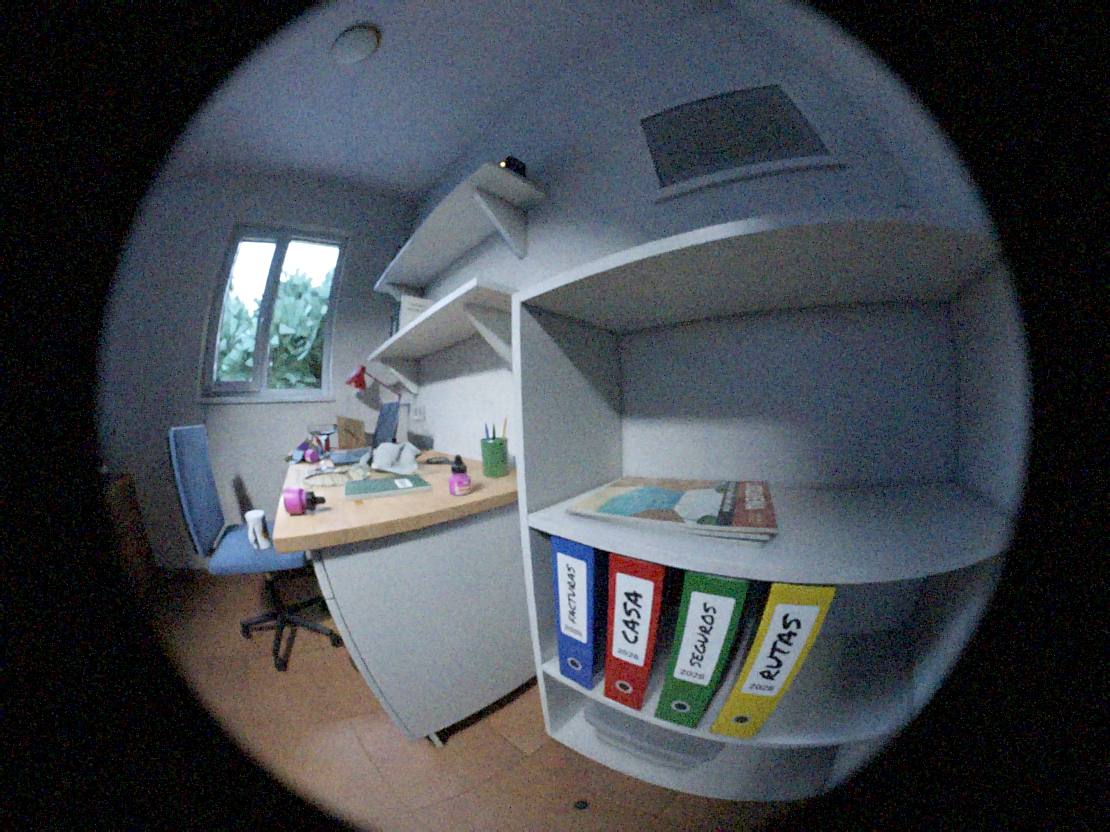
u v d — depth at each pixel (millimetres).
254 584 747
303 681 383
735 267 294
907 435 252
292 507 350
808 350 390
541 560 446
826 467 368
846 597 294
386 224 1535
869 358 308
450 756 329
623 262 313
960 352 138
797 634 174
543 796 226
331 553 338
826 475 367
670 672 266
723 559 244
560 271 786
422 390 1406
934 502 150
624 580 321
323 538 326
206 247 548
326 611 833
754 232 213
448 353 1210
